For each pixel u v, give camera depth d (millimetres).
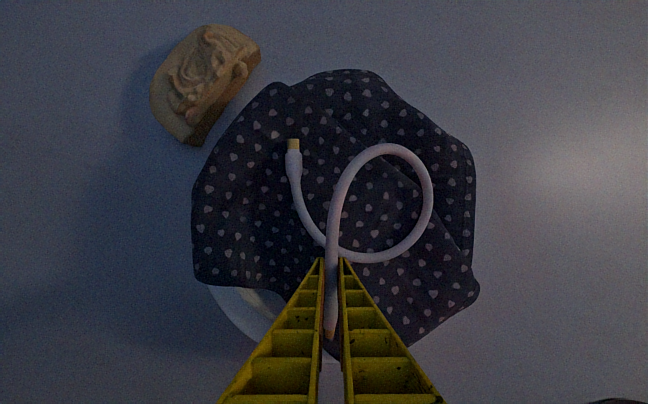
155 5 302
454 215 227
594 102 337
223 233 217
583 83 336
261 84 308
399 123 225
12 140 288
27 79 291
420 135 225
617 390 328
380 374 99
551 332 325
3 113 288
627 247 334
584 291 329
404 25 322
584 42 338
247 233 235
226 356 297
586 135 335
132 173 296
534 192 328
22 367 283
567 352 325
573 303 327
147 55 300
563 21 337
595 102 337
